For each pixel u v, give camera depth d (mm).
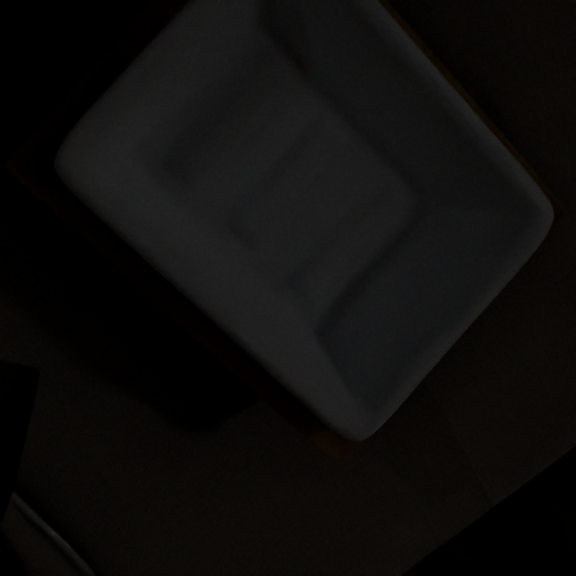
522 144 405
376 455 413
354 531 416
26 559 377
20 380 166
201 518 397
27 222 358
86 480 381
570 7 399
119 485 385
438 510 425
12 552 376
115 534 388
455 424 420
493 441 426
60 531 382
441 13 385
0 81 347
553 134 408
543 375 427
